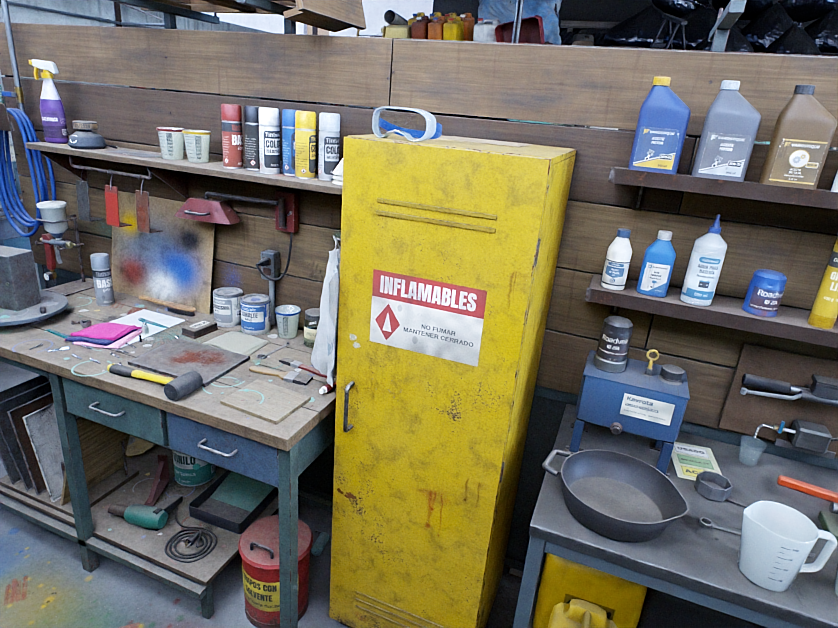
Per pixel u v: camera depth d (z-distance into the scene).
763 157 1.405
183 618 1.924
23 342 1.852
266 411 1.546
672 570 1.167
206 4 2.126
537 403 1.881
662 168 1.378
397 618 1.774
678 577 1.165
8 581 2.009
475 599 1.626
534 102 1.569
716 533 1.283
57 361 1.748
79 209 2.152
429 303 1.388
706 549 1.232
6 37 2.246
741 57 1.360
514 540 2.089
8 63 2.285
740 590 1.130
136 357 1.787
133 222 2.261
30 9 4.011
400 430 1.542
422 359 1.446
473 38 6.676
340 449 1.647
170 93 2.027
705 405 1.645
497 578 1.967
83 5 4.363
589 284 1.548
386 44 1.677
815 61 1.309
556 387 1.806
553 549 1.267
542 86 1.549
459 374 1.418
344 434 1.624
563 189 1.470
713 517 1.335
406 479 1.587
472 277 1.324
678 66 1.415
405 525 1.642
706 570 1.174
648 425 1.429
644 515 1.317
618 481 1.429
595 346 1.716
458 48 1.602
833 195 1.207
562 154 1.320
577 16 10.084
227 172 1.792
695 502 1.383
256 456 1.538
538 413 1.891
